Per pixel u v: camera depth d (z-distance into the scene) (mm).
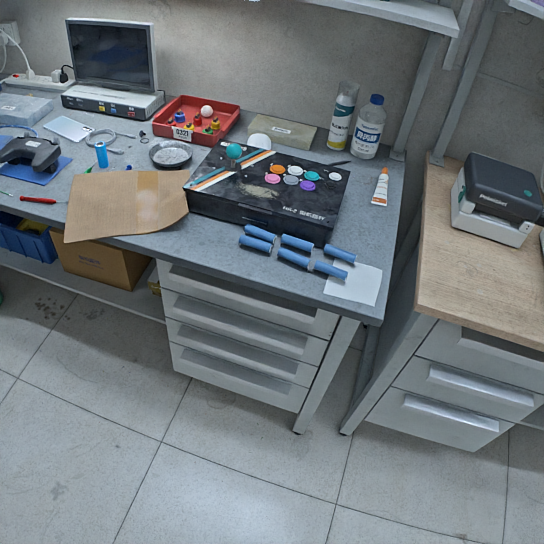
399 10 708
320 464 1331
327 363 998
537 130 958
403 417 1171
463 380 920
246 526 1196
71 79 1277
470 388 908
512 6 575
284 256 814
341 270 787
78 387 1456
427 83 993
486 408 1002
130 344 1584
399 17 698
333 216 827
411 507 1242
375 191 990
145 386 1478
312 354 997
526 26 784
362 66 1024
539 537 1152
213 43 1111
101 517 1181
